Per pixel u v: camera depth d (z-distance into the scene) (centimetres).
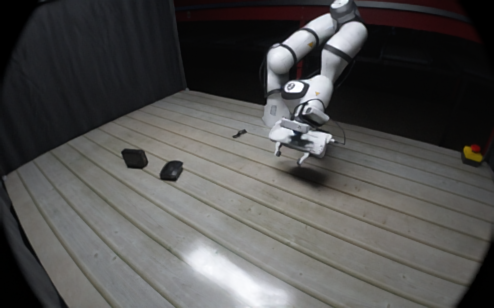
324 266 54.8
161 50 148.5
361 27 76.8
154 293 50.1
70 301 46.7
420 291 46.8
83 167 93.2
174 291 50.6
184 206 73.5
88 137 116.1
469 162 83.9
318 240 61.2
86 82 114.6
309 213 69.4
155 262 57.0
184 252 59.5
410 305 44.5
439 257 53.3
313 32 91.7
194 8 298.6
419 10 175.6
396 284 49.2
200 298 49.3
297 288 50.6
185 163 93.5
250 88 430.5
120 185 82.9
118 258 57.7
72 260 56.4
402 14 190.0
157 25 139.8
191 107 144.2
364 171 85.2
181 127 121.1
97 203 75.1
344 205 71.4
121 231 65.3
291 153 97.0
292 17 246.3
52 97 102.1
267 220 67.7
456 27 168.6
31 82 90.8
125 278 53.0
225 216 69.5
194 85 459.5
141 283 52.1
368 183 79.5
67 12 95.0
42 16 84.9
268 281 52.4
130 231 65.3
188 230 65.5
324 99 74.4
